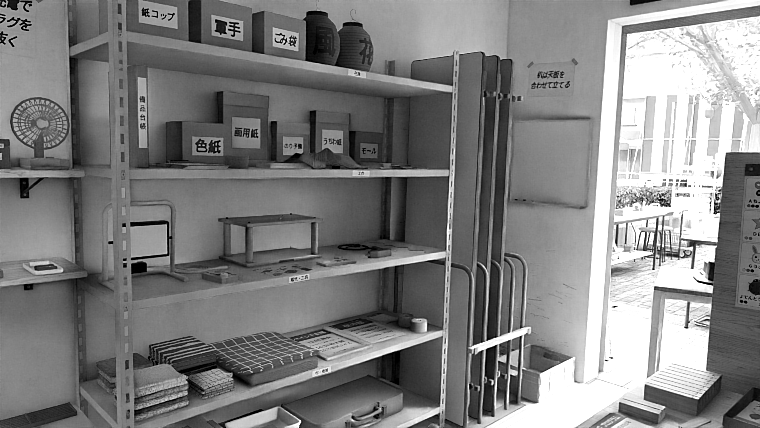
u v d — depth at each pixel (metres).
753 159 1.375
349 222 2.751
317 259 2.299
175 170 1.654
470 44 3.284
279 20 1.896
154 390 1.689
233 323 2.349
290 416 2.221
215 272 1.899
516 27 3.489
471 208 2.611
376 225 2.883
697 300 2.003
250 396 1.912
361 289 2.851
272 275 1.975
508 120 2.719
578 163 3.229
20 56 1.734
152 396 1.689
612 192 3.374
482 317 2.691
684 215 8.557
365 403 2.491
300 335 2.478
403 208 3.013
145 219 2.051
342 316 2.777
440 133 2.728
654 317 2.077
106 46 1.601
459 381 2.706
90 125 1.892
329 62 2.244
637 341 4.089
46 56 1.783
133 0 1.567
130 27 1.569
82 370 1.948
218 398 1.837
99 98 1.904
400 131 2.942
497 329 2.774
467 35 3.257
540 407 2.953
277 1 2.352
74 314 1.897
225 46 1.769
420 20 2.969
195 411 1.773
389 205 2.887
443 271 2.750
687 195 9.799
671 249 7.587
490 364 2.854
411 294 2.914
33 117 1.629
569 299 3.327
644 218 6.328
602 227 3.269
